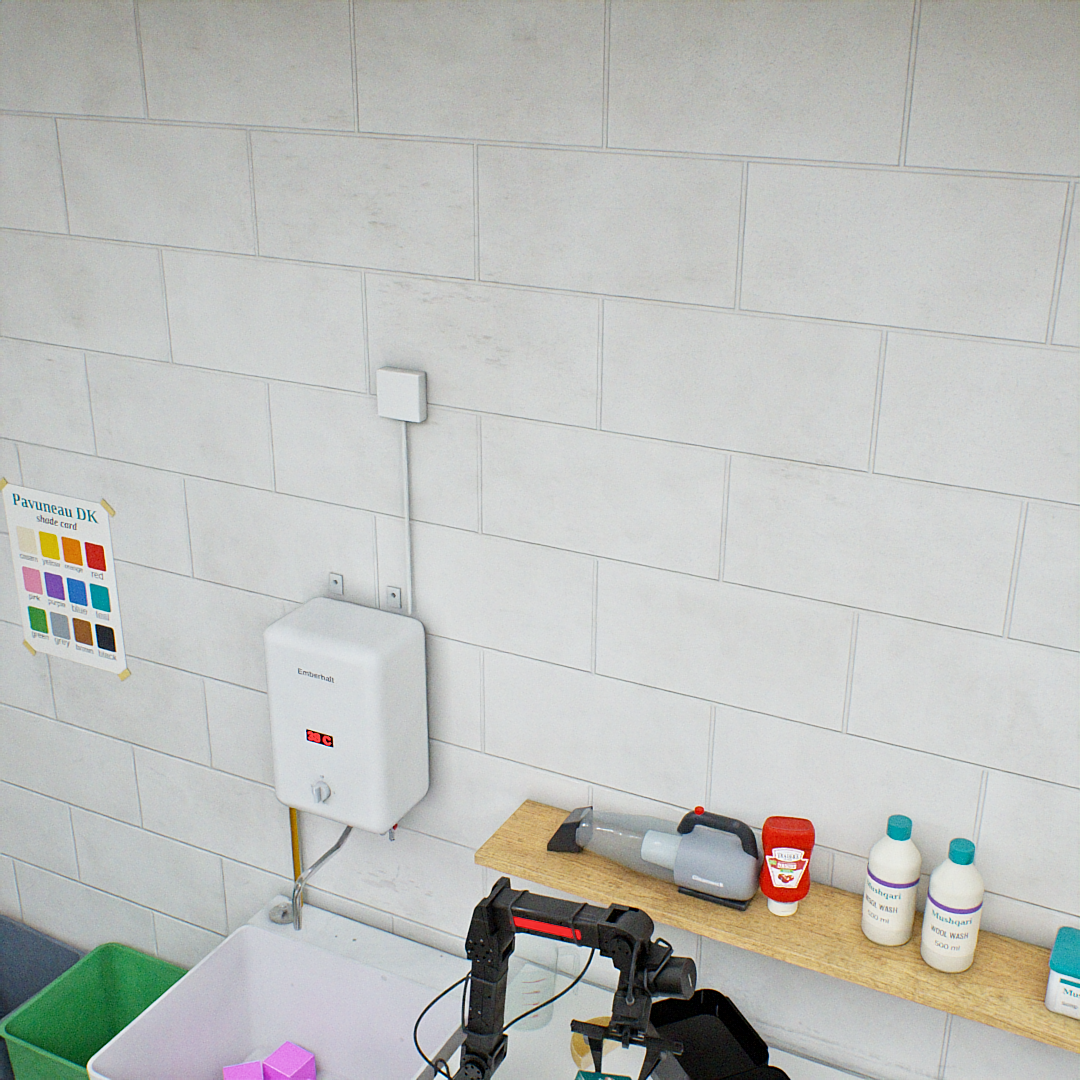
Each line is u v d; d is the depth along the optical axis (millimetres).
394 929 2939
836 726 2287
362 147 2328
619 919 2157
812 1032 2523
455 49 2190
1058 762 2130
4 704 3296
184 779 3087
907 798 2271
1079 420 1945
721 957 2561
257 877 3086
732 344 2144
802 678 2286
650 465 2281
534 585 2471
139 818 3207
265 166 2432
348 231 2398
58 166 2651
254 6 2332
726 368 2162
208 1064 2906
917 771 2246
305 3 2286
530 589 2477
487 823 2715
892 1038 2446
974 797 2215
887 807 2294
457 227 2297
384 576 2623
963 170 1904
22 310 2825
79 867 3378
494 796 2683
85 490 2919
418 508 2531
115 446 2834
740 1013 2468
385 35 2238
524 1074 2507
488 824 2715
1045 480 1995
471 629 2570
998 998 2133
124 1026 3409
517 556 2466
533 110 2164
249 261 2518
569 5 2081
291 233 2454
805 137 1987
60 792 3312
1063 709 2098
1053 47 1802
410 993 2800
